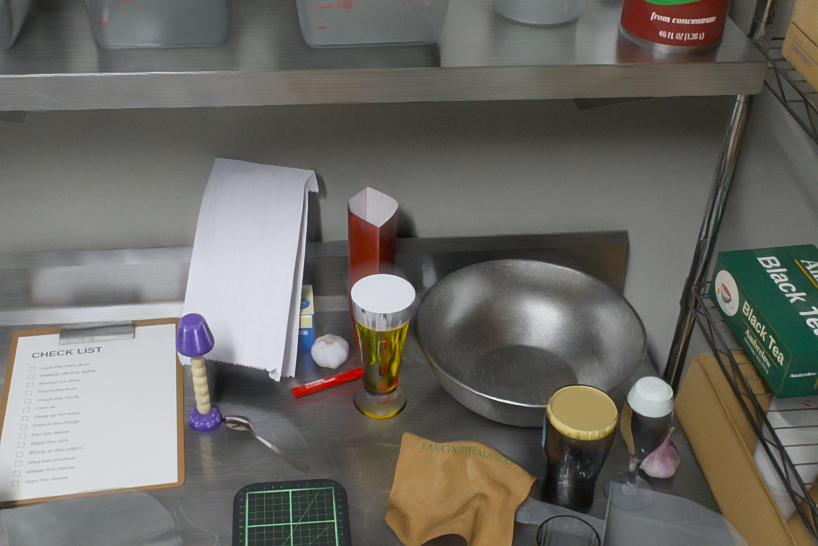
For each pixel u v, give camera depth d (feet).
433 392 4.504
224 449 4.192
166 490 4.009
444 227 4.943
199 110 4.429
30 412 4.301
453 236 4.897
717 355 4.377
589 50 3.476
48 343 4.653
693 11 3.391
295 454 4.183
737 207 5.070
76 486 3.990
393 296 4.073
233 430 4.279
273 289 4.452
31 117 4.361
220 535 3.844
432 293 4.549
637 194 4.955
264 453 4.182
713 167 4.911
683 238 5.148
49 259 4.671
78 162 4.513
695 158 4.868
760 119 4.779
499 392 4.504
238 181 4.501
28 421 4.259
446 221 4.923
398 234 4.937
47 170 4.519
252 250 4.479
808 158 4.942
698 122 4.751
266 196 4.503
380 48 3.432
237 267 4.477
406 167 4.718
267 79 3.291
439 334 4.596
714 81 3.480
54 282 4.712
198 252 4.529
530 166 4.791
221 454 4.169
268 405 4.404
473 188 4.828
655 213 5.035
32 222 4.668
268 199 4.497
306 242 4.816
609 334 4.604
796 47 3.694
